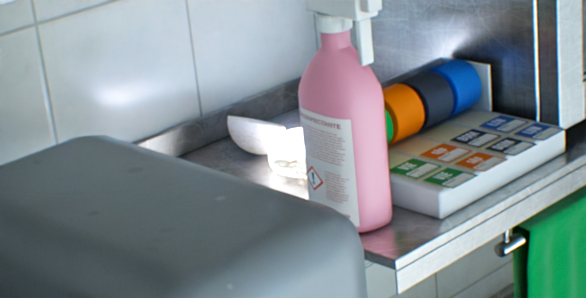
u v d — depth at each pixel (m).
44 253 1.013
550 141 1.354
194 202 1.042
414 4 1.486
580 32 1.382
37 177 1.129
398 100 1.342
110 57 1.393
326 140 1.213
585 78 1.416
